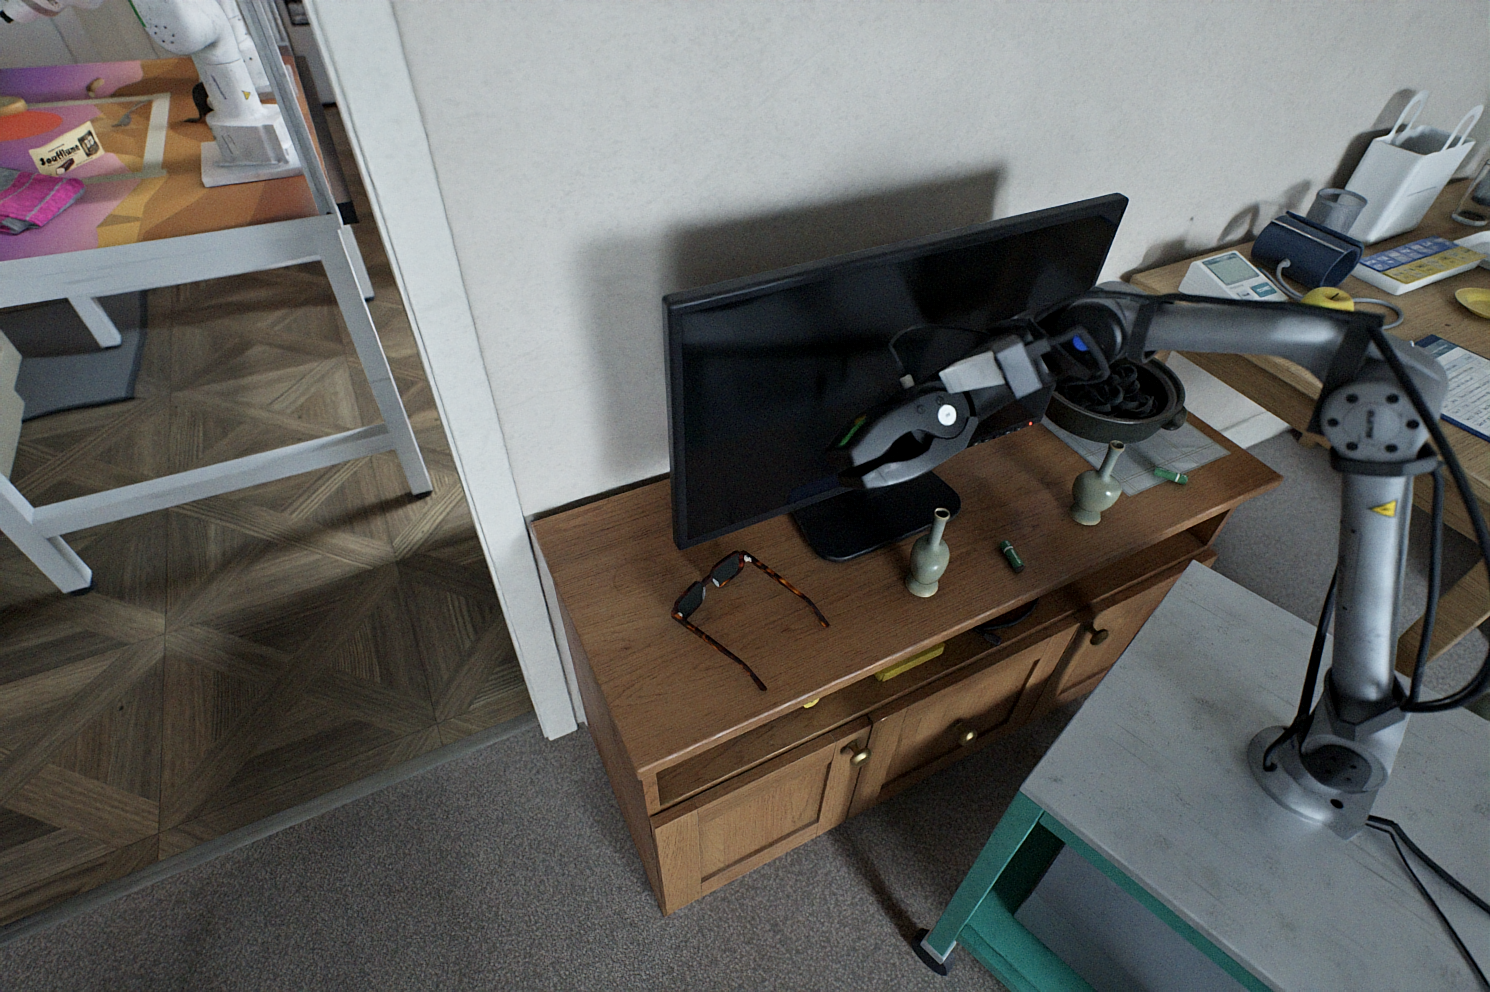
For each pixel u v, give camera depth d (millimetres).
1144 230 1366
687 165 888
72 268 1319
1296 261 1364
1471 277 1427
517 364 950
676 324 750
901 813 1423
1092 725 859
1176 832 776
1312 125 1399
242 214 1426
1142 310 677
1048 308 714
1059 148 1143
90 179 1504
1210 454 1256
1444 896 743
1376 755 699
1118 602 1277
